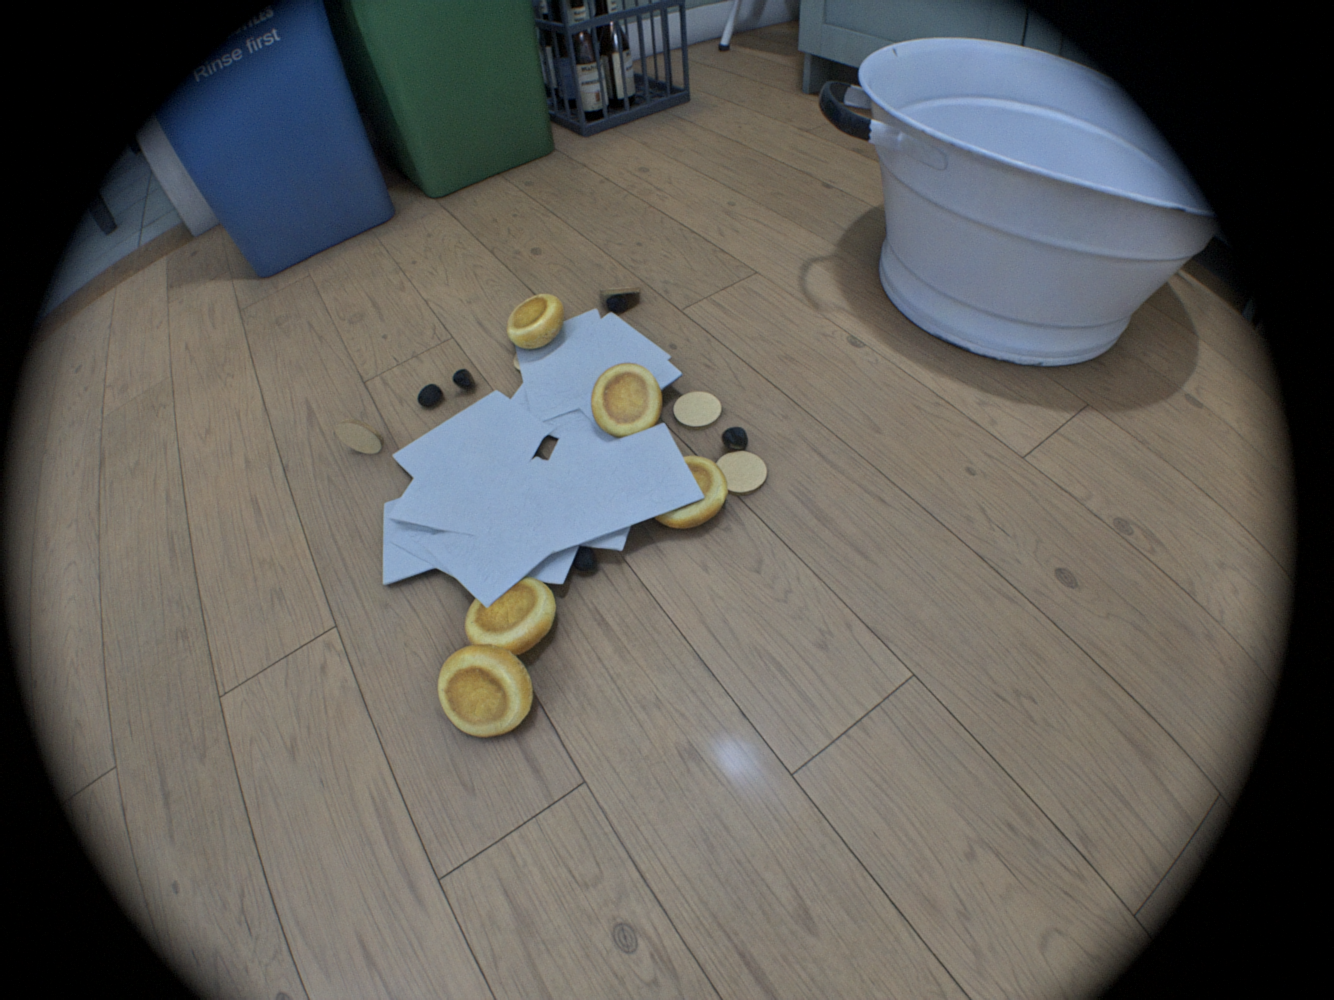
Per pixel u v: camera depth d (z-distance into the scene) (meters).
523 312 0.647
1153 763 0.370
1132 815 0.354
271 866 0.393
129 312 0.902
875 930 0.341
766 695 0.434
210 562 0.560
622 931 0.357
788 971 0.334
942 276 0.571
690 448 0.578
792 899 0.357
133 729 0.463
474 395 0.654
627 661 0.460
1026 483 0.516
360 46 0.762
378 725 0.450
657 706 0.438
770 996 0.327
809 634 0.458
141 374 0.777
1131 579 0.452
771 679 0.441
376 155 1.121
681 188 0.880
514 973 0.347
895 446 0.554
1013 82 0.621
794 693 0.433
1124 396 0.564
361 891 0.381
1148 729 0.384
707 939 0.350
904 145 0.488
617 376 0.553
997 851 0.357
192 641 0.509
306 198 0.824
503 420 0.611
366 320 0.766
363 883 0.384
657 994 0.334
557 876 0.379
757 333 0.665
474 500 0.539
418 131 0.850
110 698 0.482
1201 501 0.484
